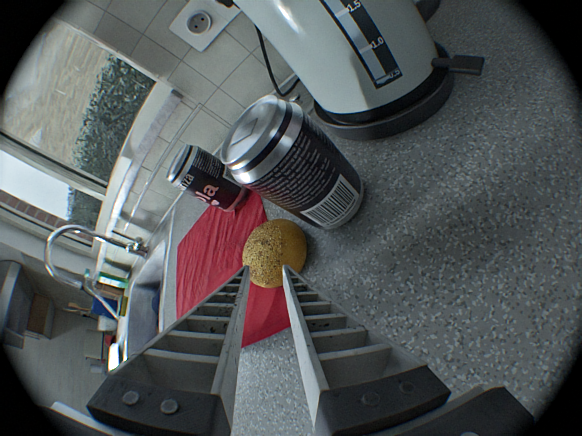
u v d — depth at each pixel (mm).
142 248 645
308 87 196
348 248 178
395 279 142
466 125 136
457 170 134
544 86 82
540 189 84
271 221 215
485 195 114
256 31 302
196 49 301
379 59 129
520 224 91
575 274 54
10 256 521
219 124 448
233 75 365
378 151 191
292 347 174
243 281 117
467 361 87
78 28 168
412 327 120
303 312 91
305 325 74
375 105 168
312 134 120
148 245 688
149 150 447
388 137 189
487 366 77
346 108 186
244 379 193
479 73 102
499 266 95
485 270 101
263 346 195
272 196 138
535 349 59
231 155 128
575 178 63
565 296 56
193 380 50
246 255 206
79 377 998
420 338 114
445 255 123
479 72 101
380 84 147
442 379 92
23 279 629
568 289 55
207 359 51
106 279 719
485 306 93
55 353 931
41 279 741
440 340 104
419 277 131
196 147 253
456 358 92
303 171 124
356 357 56
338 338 68
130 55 261
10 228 500
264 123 115
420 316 120
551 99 78
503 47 114
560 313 55
